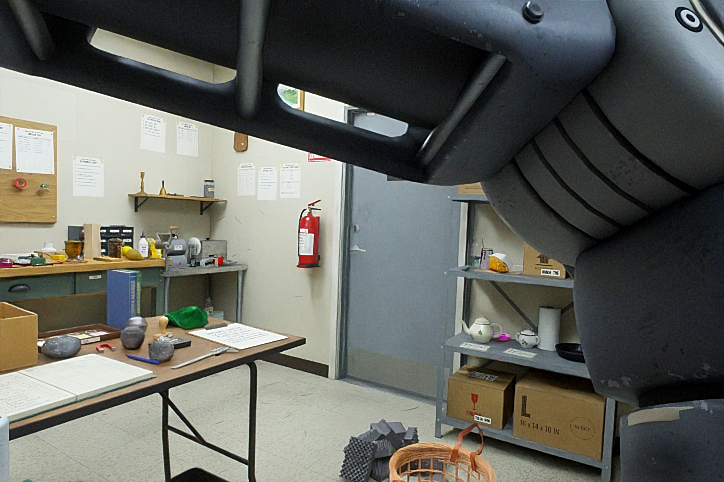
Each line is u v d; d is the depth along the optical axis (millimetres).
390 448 2330
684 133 119
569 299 2558
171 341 1348
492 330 2607
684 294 122
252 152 3861
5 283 2357
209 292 4119
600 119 135
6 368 1207
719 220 118
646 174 133
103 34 3271
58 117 3055
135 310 1644
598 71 125
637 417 135
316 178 3500
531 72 117
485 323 2606
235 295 4014
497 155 157
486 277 2398
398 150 173
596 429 2148
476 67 130
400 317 3221
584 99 137
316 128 167
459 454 1674
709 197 123
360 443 2150
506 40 111
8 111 2814
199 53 140
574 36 114
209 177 4136
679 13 115
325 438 2511
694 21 115
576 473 2242
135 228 3564
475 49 130
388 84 138
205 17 126
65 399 1002
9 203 2822
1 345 1195
